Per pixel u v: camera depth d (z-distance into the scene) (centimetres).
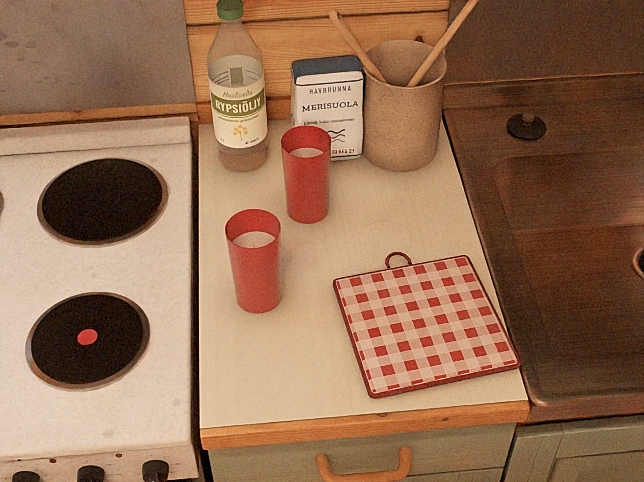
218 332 114.6
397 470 111.6
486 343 111.5
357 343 111.8
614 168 142.5
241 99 125.9
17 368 111.8
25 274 122.9
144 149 141.3
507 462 121.1
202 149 140.0
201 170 136.5
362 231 127.2
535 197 145.1
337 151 136.3
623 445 119.5
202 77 139.2
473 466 119.5
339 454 113.7
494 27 137.2
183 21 131.0
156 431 105.3
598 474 125.1
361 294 117.3
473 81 145.0
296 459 113.6
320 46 137.2
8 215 131.1
